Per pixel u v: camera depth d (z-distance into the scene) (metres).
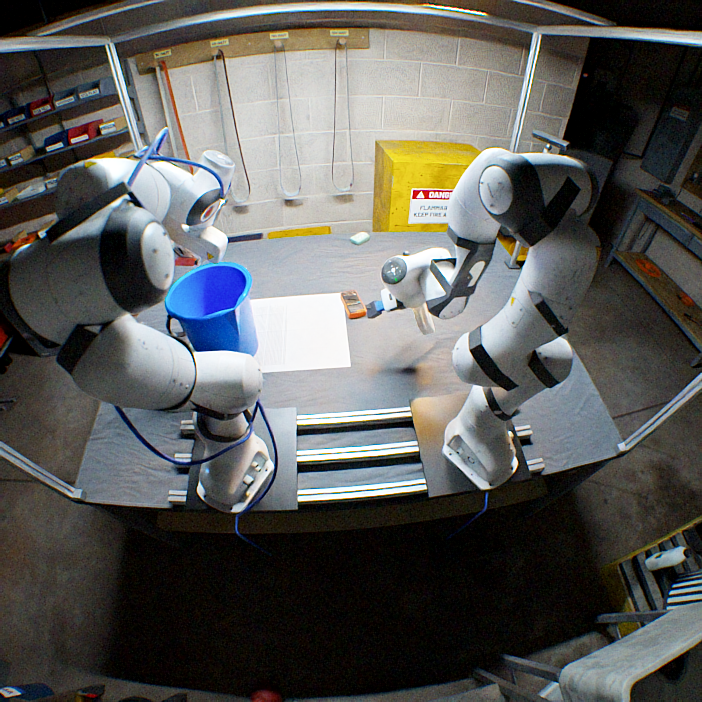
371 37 1.273
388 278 0.779
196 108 1.421
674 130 2.014
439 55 1.360
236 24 1.139
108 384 0.299
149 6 0.982
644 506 1.383
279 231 2.066
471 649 1.055
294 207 1.995
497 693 0.743
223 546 1.358
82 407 1.822
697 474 1.456
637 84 2.287
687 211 2.076
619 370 2.023
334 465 0.868
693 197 2.104
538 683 0.925
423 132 1.706
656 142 2.239
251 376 0.558
